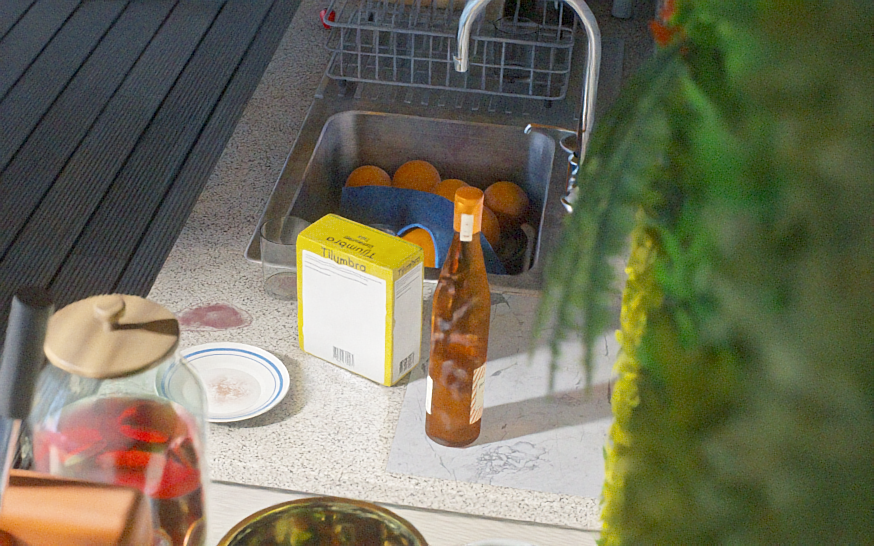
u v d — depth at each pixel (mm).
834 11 353
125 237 4183
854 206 391
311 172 2625
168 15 5369
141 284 4000
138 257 4102
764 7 435
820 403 336
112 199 4347
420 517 2005
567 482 1957
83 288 3983
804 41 359
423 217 2611
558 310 858
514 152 2743
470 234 1862
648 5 3170
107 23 5298
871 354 298
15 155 4565
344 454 2006
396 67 2910
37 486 1276
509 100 2800
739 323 426
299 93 2825
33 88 4902
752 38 480
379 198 2702
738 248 379
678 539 466
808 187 378
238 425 2052
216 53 5105
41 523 1252
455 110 2771
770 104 354
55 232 4204
